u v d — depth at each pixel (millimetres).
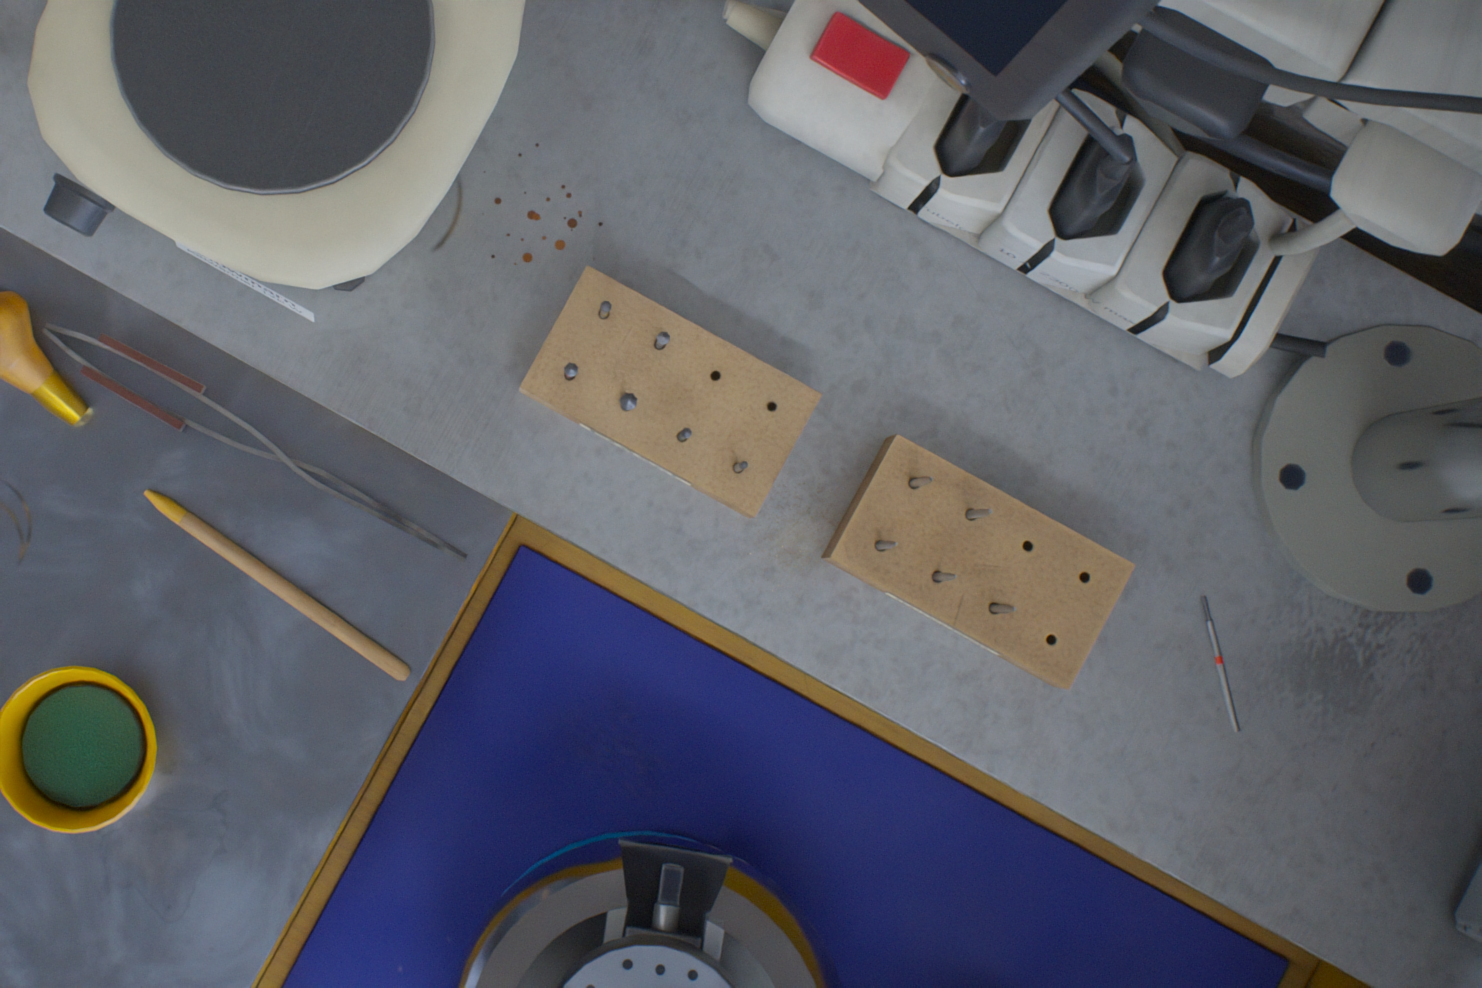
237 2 887
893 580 897
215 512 995
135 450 996
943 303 933
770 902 915
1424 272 1086
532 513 927
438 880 1008
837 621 924
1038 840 1009
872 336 932
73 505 995
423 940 1006
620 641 1015
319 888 1011
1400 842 918
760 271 934
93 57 892
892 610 924
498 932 915
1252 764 920
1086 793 919
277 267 891
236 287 934
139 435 997
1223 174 897
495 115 939
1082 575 909
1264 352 931
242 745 988
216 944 982
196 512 995
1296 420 917
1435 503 850
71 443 997
